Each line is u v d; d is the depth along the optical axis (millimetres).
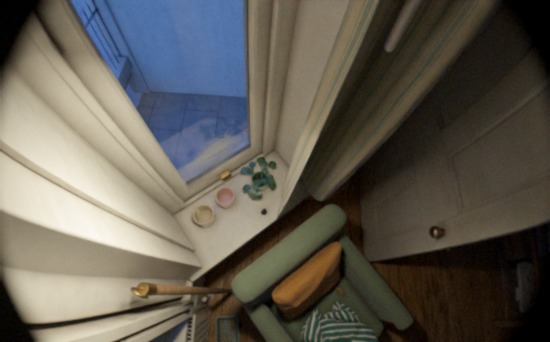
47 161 267
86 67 383
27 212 195
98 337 324
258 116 893
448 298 1626
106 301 411
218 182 1105
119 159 587
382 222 1505
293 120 893
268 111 869
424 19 348
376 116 526
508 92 687
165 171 790
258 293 868
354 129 619
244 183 1133
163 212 859
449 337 1524
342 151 709
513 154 677
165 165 764
